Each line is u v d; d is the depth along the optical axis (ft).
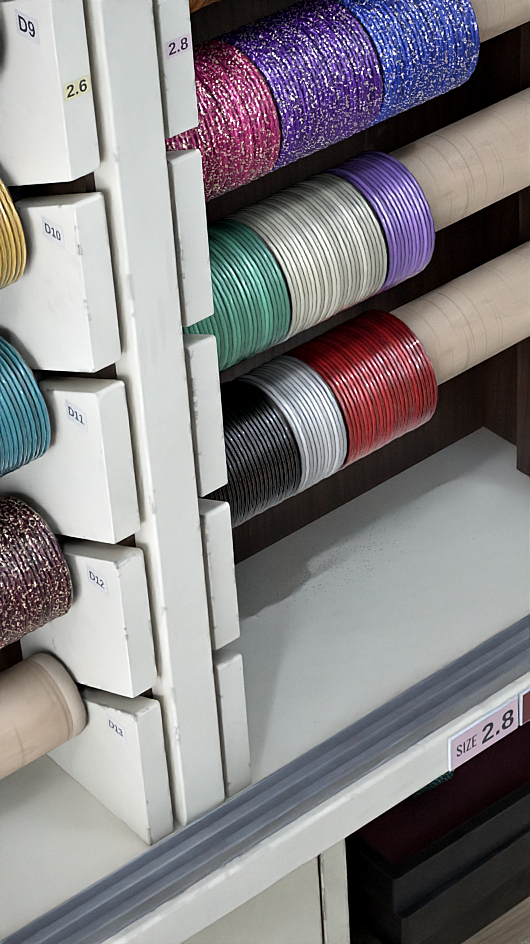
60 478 3.704
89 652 3.903
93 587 3.780
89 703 3.994
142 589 3.740
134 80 3.240
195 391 3.616
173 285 3.465
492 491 4.797
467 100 4.485
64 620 3.928
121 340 3.497
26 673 3.973
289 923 4.424
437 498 4.788
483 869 4.950
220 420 3.682
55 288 3.440
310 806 4.096
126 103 3.249
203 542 3.799
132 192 3.330
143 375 3.508
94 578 3.760
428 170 3.994
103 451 3.545
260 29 3.667
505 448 4.911
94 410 3.508
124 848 4.053
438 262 4.642
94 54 3.206
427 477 4.846
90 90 3.215
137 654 3.803
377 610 4.519
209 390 3.635
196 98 3.348
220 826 4.074
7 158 3.385
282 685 4.364
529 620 4.438
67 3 3.122
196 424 3.651
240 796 4.097
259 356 4.427
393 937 4.898
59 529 3.789
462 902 4.953
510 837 4.980
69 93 3.191
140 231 3.374
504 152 4.070
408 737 4.196
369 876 4.857
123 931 3.902
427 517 4.740
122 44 3.198
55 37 3.135
